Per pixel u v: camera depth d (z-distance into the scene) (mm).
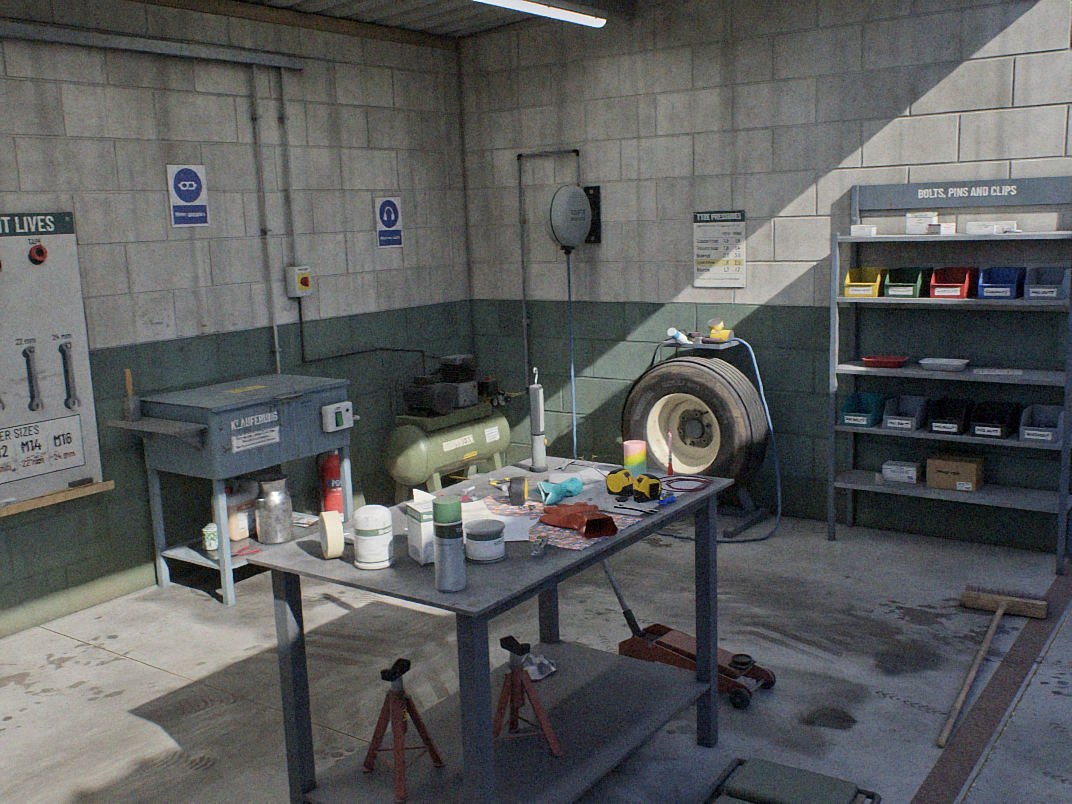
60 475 4537
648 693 3205
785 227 5454
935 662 3844
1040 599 4233
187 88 4934
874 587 4612
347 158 5784
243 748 3402
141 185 4778
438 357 6120
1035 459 4942
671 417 5671
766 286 5566
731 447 5324
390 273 6121
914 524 5321
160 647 4243
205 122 5028
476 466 6901
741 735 3368
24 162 4336
